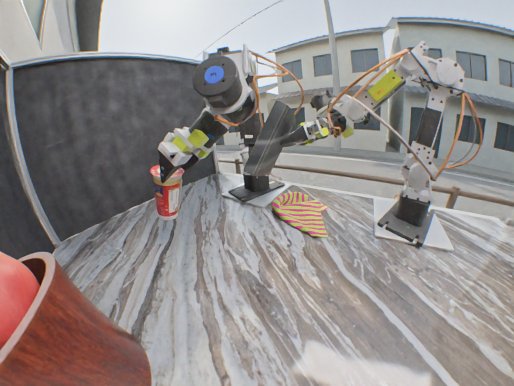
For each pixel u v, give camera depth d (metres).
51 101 0.219
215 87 0.165
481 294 0.089
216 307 0.203
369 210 0.420
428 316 0.118
